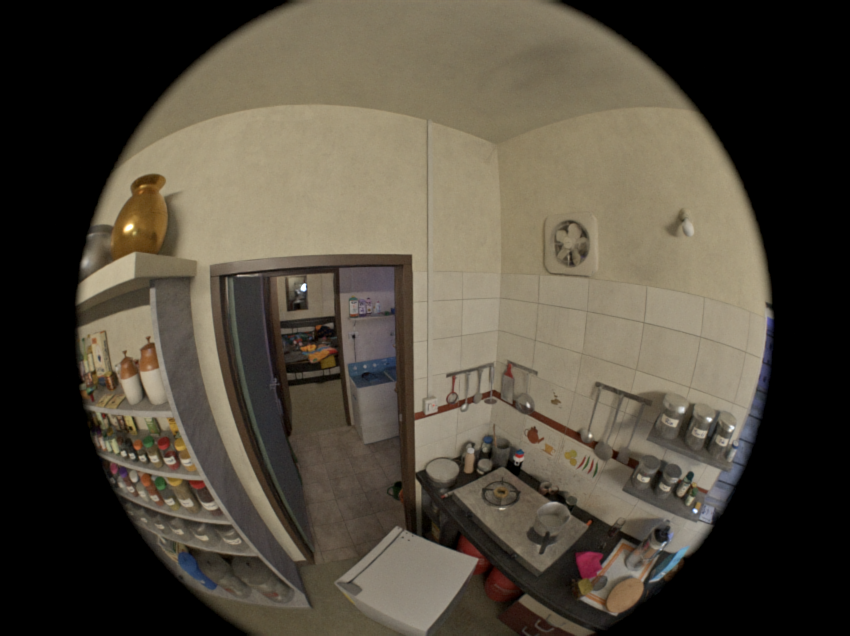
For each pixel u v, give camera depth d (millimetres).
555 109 790
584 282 1015
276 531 1058
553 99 709
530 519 941
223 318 859
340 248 1046
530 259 1295
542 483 1189
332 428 3278
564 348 1155
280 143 795
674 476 455
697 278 500
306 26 231
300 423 3310
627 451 786
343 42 398
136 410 384
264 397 1427
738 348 297
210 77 229
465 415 1571
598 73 372
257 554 671
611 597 271
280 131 774
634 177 659
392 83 736
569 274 1073
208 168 644
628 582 297
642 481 587
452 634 647
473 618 791
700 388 492
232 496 738
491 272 1473
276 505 1050
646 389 752
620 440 849
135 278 276
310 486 2139
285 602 665
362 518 1828
